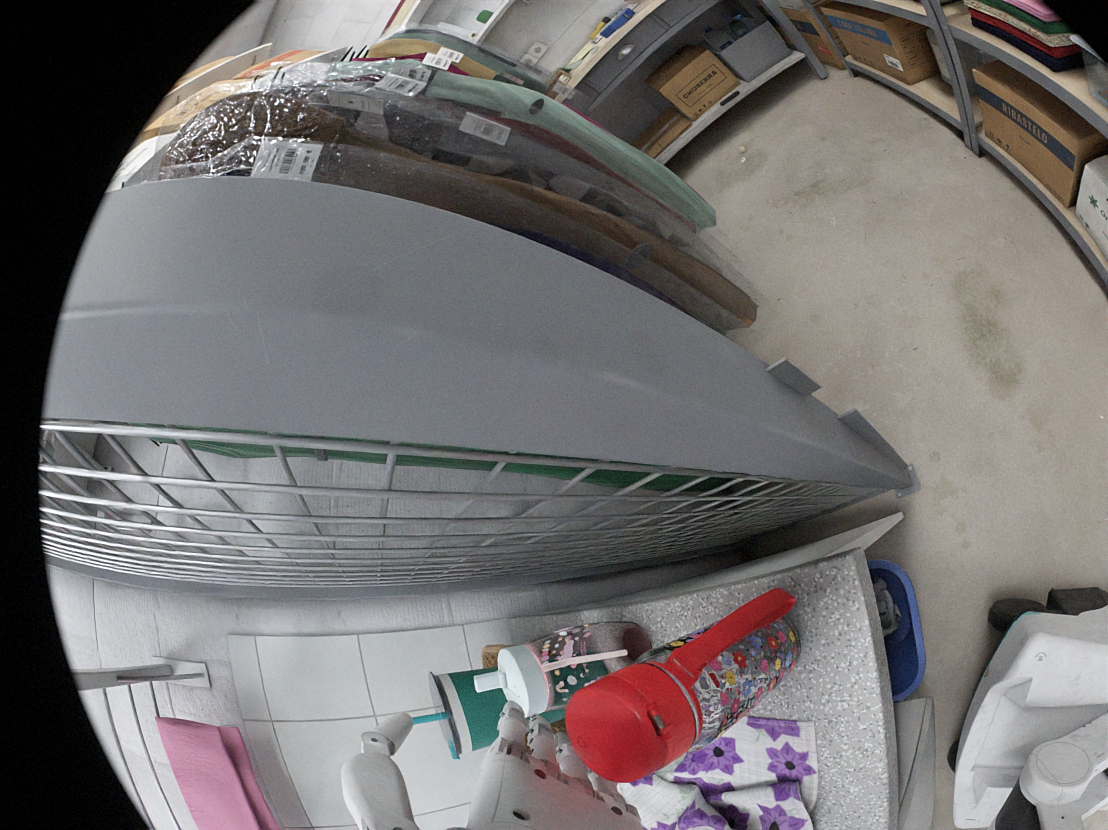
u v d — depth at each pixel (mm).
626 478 733
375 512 514
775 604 205
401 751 369
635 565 844
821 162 996
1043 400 542
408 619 490
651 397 84
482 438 81
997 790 276
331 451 367
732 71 973
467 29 596
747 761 243
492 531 671
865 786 166
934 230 732
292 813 160
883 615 834
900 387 885
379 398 54
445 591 526
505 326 57
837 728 196
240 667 226
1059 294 444
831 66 818
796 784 200
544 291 68
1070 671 251
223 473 299
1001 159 408
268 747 199
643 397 83
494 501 697
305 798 197
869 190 876
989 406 678
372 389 51
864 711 185
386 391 54
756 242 1254
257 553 323
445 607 545
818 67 806
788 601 234
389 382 52
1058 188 259
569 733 147
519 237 68
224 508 289
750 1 630
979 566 681
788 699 229
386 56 265
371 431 63
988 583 652
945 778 577
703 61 894
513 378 63
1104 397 371
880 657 197
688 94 1083
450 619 543
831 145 946
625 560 795
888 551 896
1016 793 176
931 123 598
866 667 191
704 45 921
